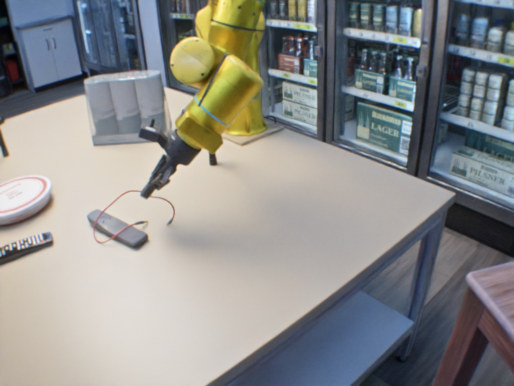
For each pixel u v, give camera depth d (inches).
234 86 31.87
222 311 29.48
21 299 30.84
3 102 189.64
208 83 32.63
